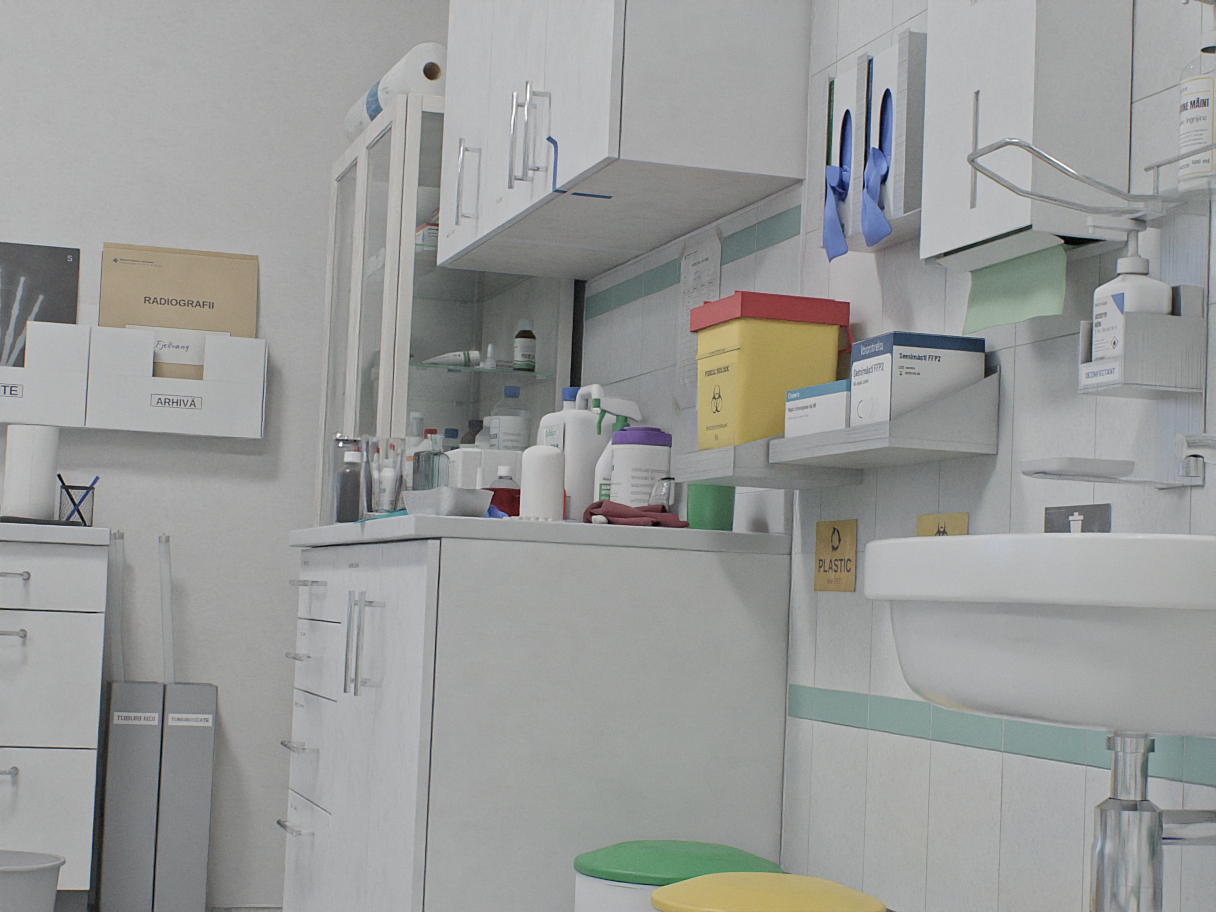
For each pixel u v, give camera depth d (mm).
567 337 4465
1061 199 2272
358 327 4688
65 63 5060
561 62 3527
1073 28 2369
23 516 4743
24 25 5037
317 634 4013
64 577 4679
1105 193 2370
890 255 2996
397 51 5303
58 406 4942
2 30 5021
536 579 3166
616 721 3192
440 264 4356
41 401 4931
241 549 5125
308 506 5178
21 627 4647
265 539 5143
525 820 3142
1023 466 2229
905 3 2998
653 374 3996
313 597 4083
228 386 5061
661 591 3223
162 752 4890
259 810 5105
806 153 3331
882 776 2916
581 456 3901
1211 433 2198
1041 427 2546
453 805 3112
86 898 4725
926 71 2621
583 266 4291
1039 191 2345
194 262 5117
